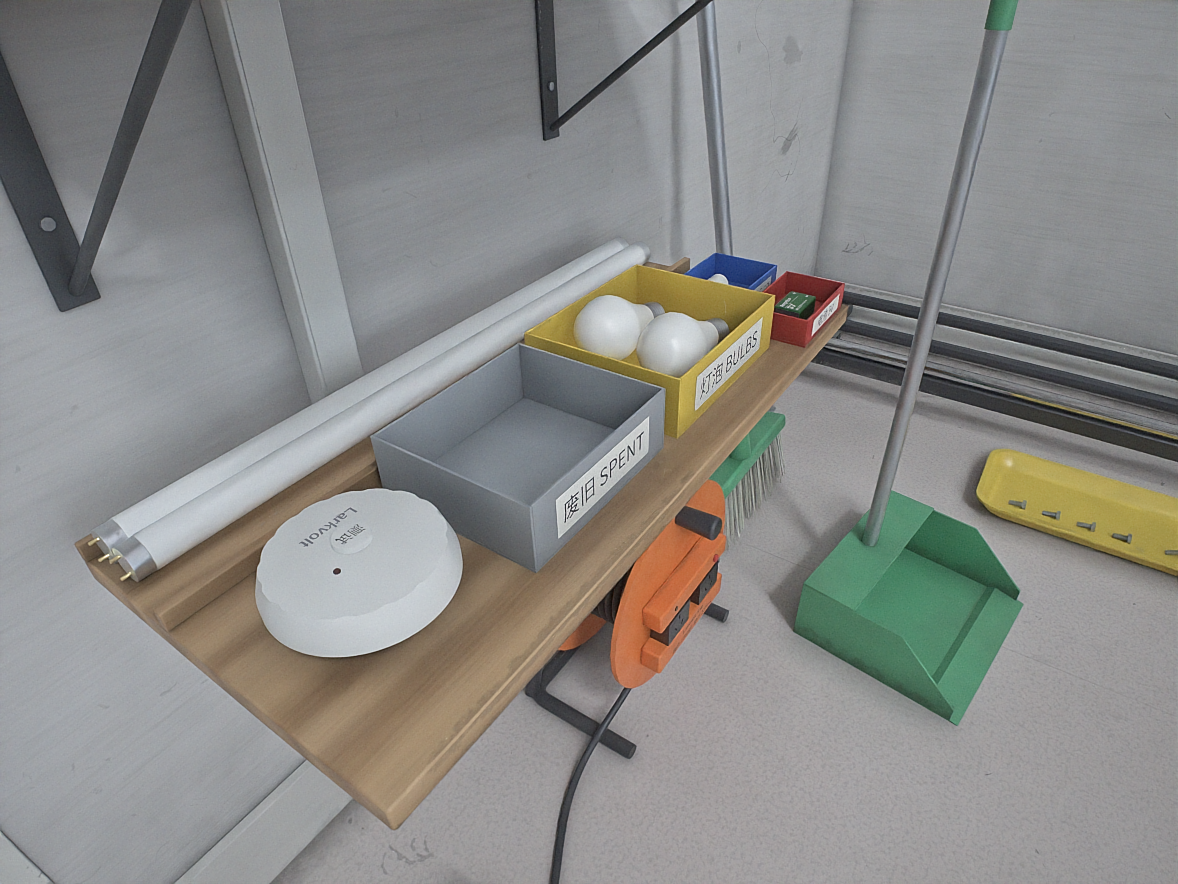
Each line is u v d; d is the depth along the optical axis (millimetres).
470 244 686
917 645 924
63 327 418
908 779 780
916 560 1049
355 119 539
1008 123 1283
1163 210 1211
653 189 935
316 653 350
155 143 428
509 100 668
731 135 1074
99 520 471
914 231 1472
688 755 814
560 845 727
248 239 499
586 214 828
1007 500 1152
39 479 432
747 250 1266
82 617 480
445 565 376
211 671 373
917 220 1458
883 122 1405
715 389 563
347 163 546
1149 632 928
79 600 475
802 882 697
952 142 1352
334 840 744
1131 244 1263
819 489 1197
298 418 522
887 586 1010
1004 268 1407
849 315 1609
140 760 553
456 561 387
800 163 1353
